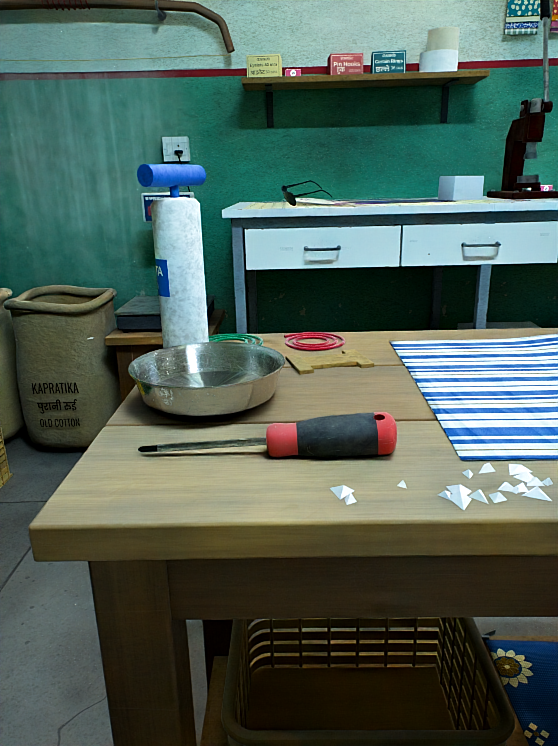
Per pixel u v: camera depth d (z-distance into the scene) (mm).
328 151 2307
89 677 1182
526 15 2123
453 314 2503
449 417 530
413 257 1814
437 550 382
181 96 2252
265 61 2093
